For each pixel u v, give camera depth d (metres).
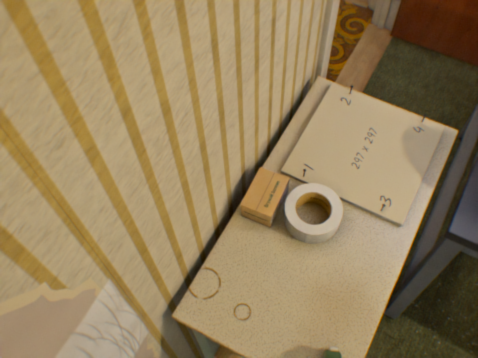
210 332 1.014
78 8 0.442
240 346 1.000
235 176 1.110
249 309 1.036
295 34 1.067
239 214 1.140
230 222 1.131
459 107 2.319
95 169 0.578
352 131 1.229
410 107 2.323
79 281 0.657
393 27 2.478
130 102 0.586
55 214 0.543
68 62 0.460
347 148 1.206
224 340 1.006
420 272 1.449
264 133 1.178
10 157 0.443
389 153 1.197
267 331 1.014
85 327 0.731
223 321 1.025
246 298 1.047
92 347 0.788
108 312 0.785
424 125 1.235
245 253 1.095
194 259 1.094
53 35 0.428
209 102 0.799
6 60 0.394
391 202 1.135
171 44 0.615
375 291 1.050
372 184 1.158
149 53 0.578
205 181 0.943
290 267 1.078
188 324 1.023
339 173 1.173
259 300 1.044
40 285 0.576
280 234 1.115
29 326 0.593
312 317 1.026
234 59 0.818
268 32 0.910
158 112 0.658
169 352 1.236
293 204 1.096
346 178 1.166
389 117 1.248
